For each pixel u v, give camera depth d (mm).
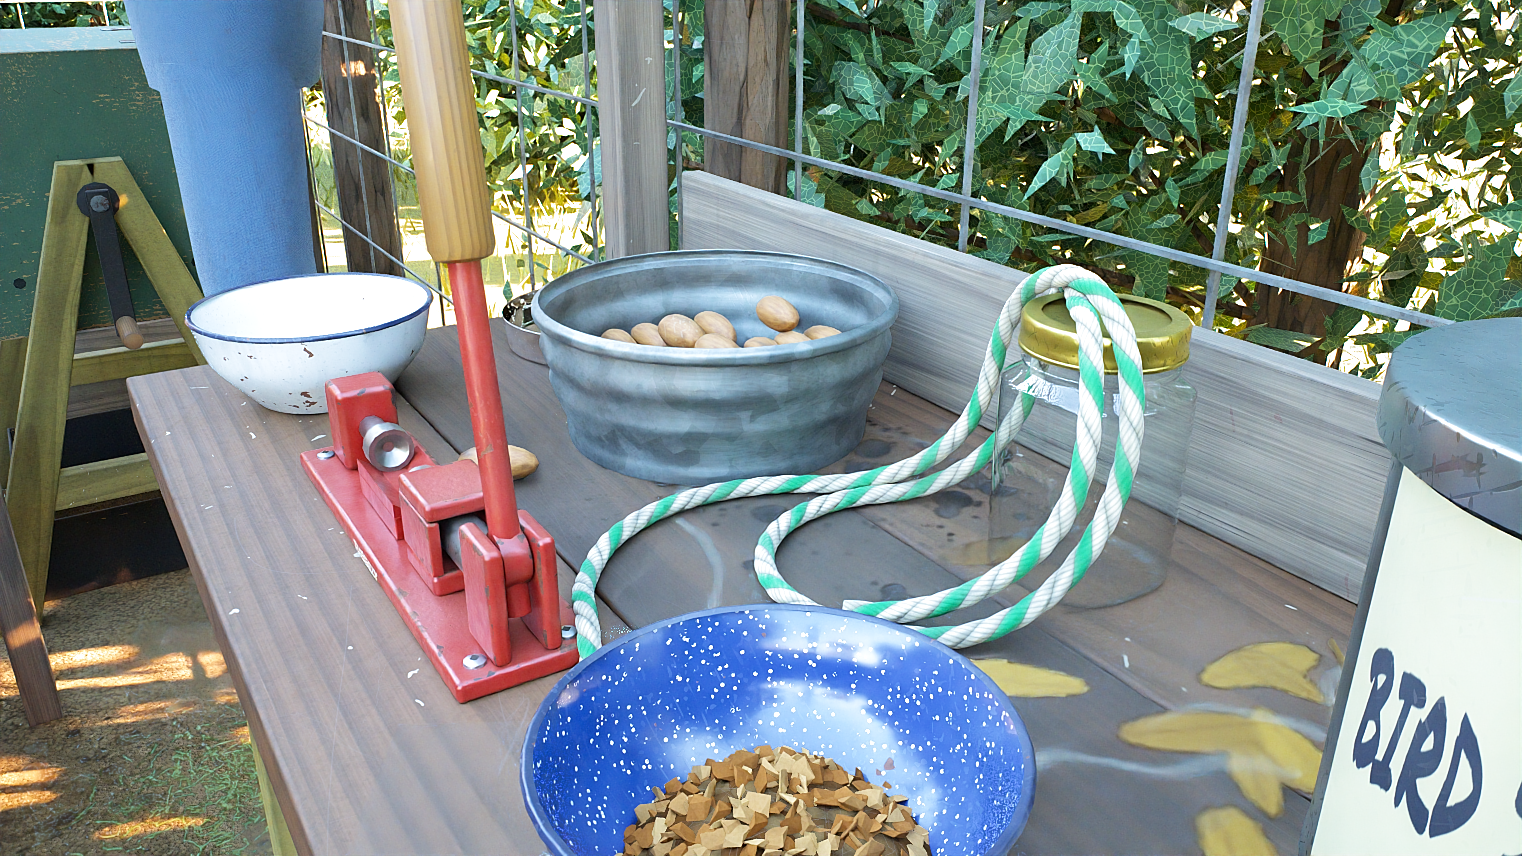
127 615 2013
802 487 636
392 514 564
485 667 469
